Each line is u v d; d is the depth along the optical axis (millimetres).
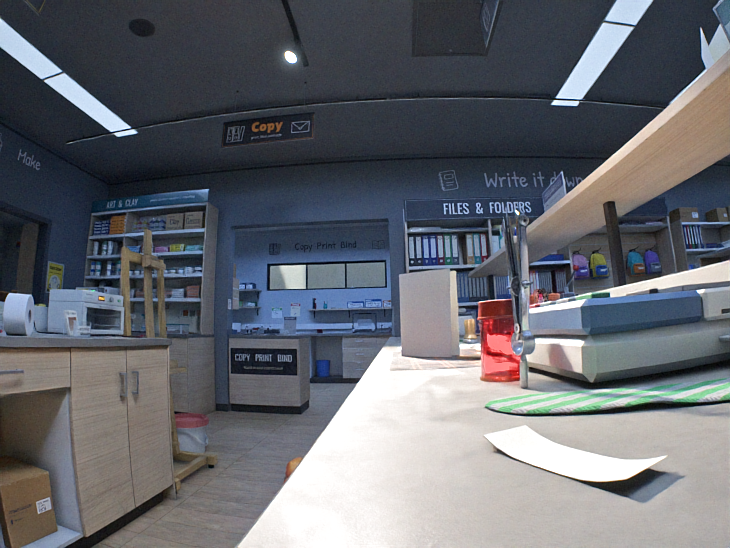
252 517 1636
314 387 6214
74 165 4060
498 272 2098
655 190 790
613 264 862
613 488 91
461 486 110
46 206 3628
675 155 600
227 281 4422
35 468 1062
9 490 870
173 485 1755
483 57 2799
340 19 2399
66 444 1127
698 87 405
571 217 1026
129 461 1444
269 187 4609
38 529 934
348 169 4585
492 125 3879
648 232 4162
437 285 668
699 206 4210
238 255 7812
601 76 2899
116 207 4370
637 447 119
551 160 4452
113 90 2886
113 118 3307
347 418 215
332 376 6935
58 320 1580
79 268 4190
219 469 2278
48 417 1151
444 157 4522
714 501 66
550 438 149
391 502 101
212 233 4406
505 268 1957
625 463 103
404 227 4149
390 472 127
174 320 4348
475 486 109
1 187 2955
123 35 2267
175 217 4330
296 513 94
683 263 3905
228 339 4333
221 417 3820
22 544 839
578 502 87
